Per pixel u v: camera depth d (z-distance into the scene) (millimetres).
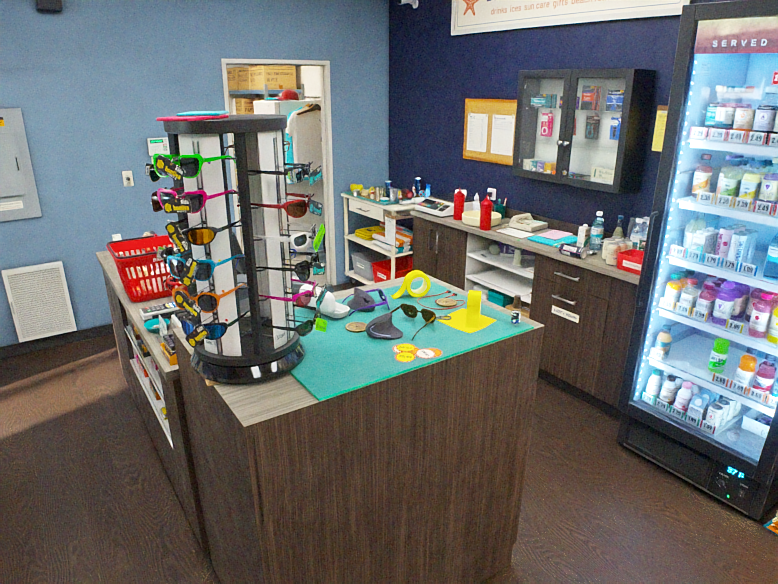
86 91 3671
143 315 2180
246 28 4148
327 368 1518
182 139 1261
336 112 4797
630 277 2834
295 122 5498
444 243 4102
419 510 1736
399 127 5007
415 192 4771
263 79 6158
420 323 1810
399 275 4734
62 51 3516
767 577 2080
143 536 2310
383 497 1618
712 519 2395
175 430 2028
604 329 3066
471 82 4134
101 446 2903
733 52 2032
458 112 4322
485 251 3995
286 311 1497
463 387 1673
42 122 3577
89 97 3693
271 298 1409
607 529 2358
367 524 1615
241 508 1477
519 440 1940
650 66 2961
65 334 4058
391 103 5033
